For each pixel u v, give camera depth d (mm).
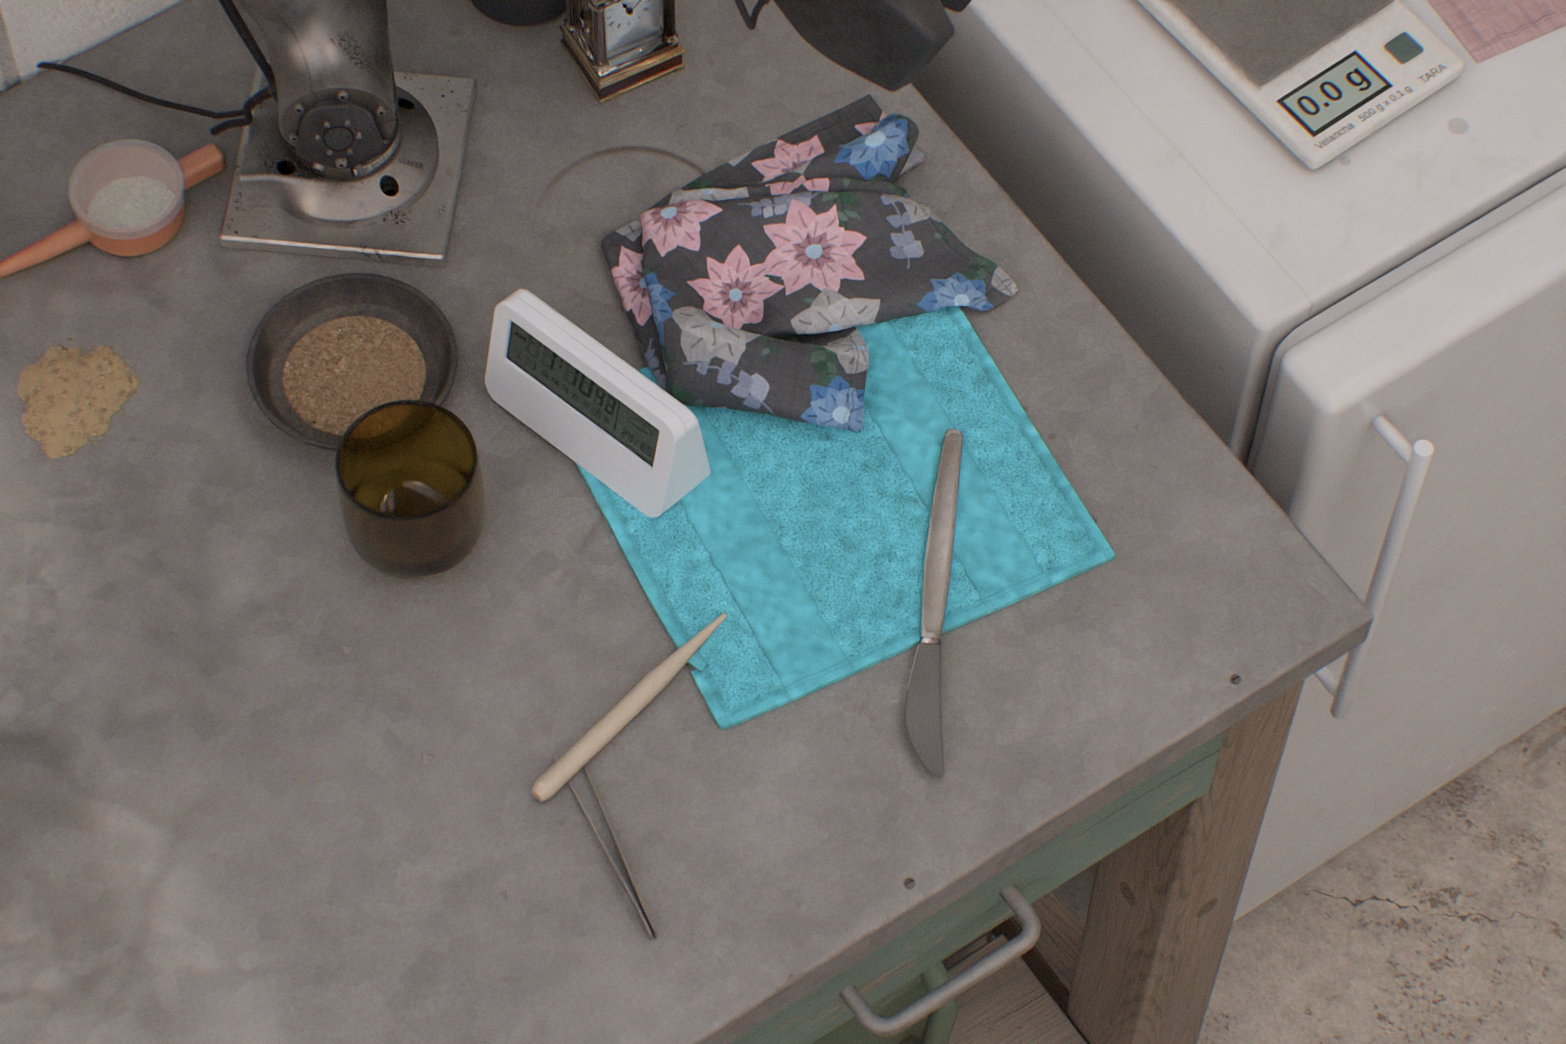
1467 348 2146
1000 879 2016
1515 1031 2804
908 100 2183
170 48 2196
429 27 2206
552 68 2192
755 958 1899
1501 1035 2803
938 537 2017
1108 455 2058
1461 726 2757
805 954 1900
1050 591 2012
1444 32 2226
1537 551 2534
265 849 1927
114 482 2041
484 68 2191
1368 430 2152
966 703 1976
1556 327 2210
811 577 2010
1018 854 1953
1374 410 2132
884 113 2176
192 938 1901
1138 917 2352
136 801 1941
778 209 2098
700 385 2044
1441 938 2843
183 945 1899
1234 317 2137
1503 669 2707
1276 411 2152
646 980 1892
